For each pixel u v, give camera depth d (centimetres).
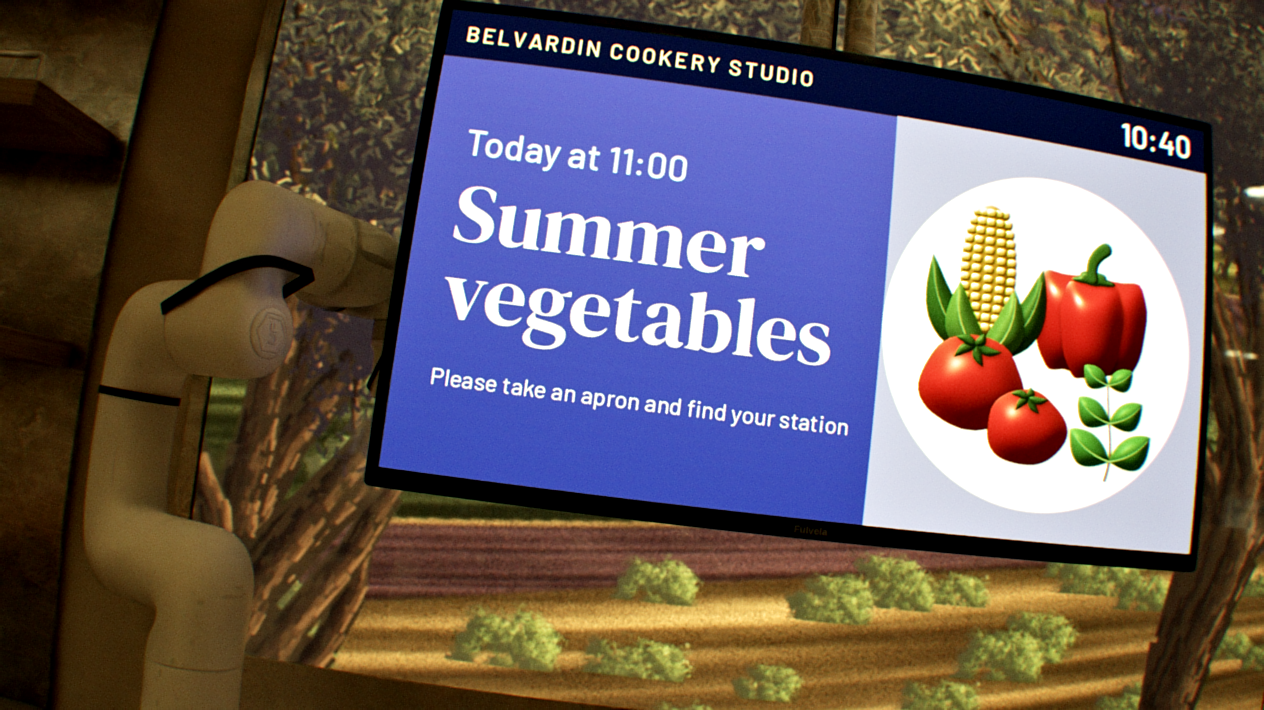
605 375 80.6
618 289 81.5
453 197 81.8
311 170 109.0
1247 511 109.7
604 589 105.1
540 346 80.7
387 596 103.8
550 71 83.5
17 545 103.7
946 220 83.7
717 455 80.3
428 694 102.3
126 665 104.0
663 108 83.6
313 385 106.1
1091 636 107.0
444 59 83.2
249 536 103.8
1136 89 115.5
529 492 79.3
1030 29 115.6
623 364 80.8
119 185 109.5
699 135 83.5
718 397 80.9
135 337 76.6
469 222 81.6
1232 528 109.4
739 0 114.0
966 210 83.9
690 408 80.7
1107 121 85.8
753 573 106.0
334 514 104.5
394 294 80.7
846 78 84.8
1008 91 85.5
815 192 83.4
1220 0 118.0
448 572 104.4
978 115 85.1
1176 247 84.7
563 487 79.4
